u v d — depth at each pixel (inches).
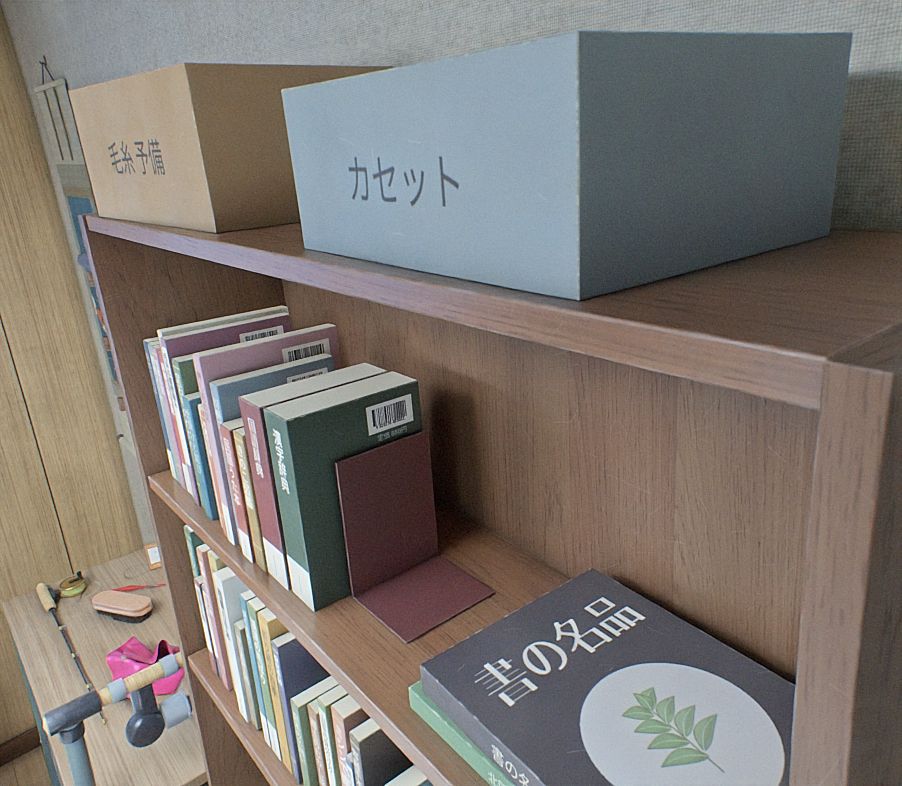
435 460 34.15
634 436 23.91
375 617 26.84
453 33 27.37
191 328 34.64
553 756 18.45
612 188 12.08
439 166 14.43
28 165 84.92
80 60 64.95
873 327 9.68
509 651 22.12
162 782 49.10
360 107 16.24
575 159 11.52
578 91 11.18
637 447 23.94
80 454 94.88
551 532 28.66
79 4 60.82
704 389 21.32
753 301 11.43
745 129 13.85
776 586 21.20
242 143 25.14
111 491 98.30
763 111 14.06
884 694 10.14
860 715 9.70
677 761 18.11
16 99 83.07
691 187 13.29
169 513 41.17
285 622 27.64
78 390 93.09
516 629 23.05
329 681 32.09
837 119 15.65
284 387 28.27
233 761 47.50
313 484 26.08
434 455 34.10
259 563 30.43
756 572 21.61
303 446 25.48
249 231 25.26
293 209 26.85
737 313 10.82
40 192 86.15
